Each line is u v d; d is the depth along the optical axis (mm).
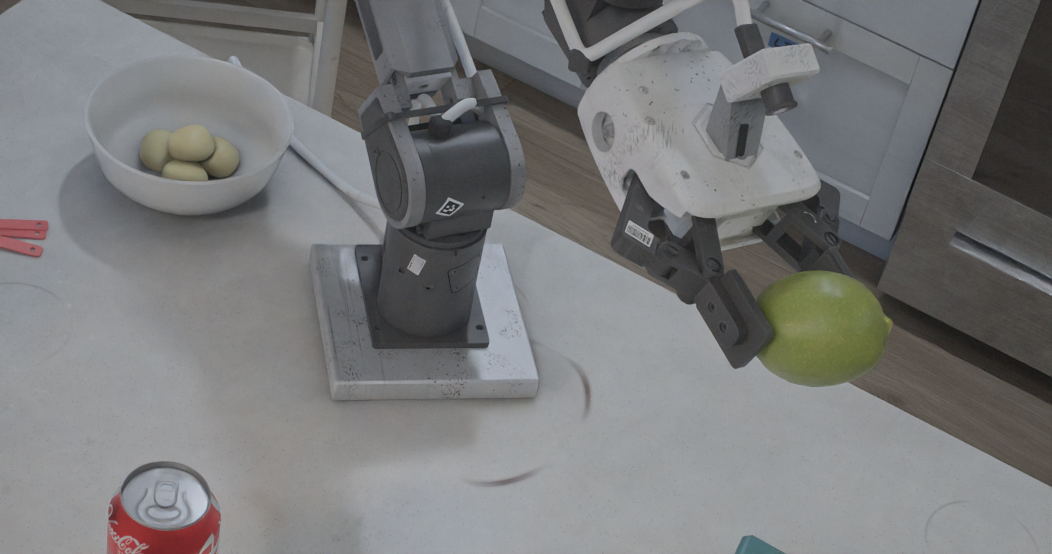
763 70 987
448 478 1307
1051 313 2759
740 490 1344
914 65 2717
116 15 1617
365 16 1329
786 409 1410
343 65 3157
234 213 1462
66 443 1271
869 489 1365
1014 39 2559
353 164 1527
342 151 1536
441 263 1324
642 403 1390
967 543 1343
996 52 2582
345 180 1512
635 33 1040
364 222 1480
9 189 1439
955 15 2644
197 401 1318
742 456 1368
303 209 1479
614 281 1479
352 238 1464
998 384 2864
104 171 1417
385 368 1346
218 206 1416
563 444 1348
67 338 1340
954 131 2677
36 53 1562
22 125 1495
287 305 1401
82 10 1614
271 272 1423
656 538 1299
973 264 2742
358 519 1268
